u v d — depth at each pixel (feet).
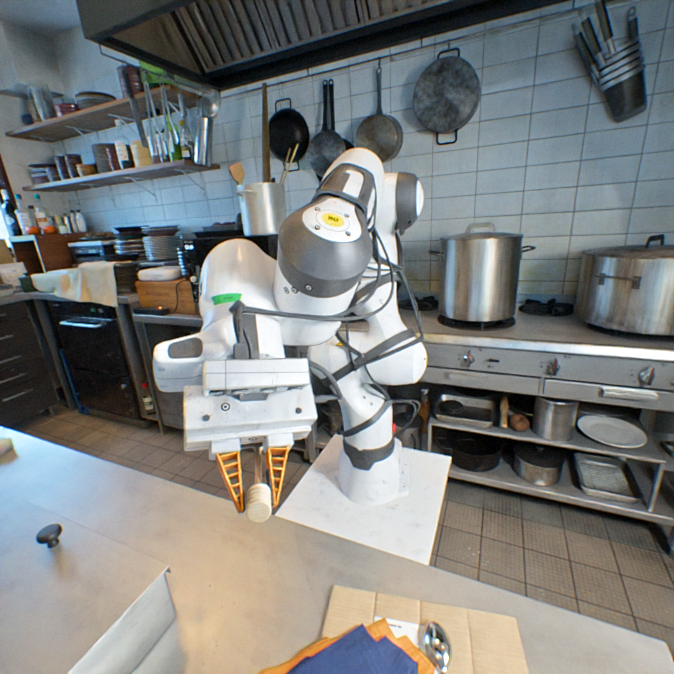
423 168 5.681
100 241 7.816
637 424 4.647
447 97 4.927
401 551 2.299
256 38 5.640
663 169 4.564
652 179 4.636
